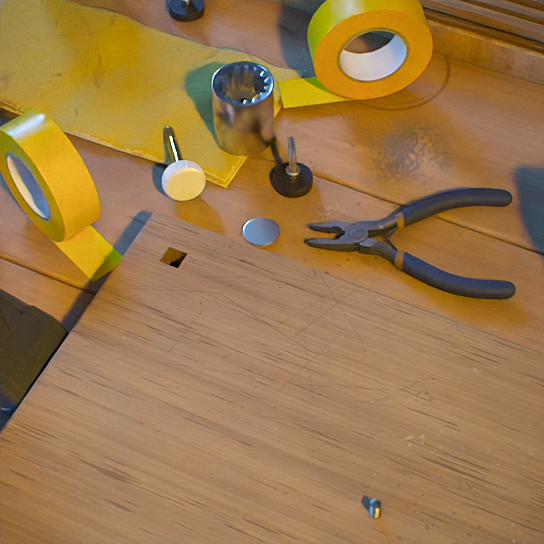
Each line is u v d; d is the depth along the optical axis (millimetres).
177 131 781
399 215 731
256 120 746
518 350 658
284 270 691
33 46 820
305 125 785
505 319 699
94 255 729
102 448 630
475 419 635
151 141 774
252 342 664
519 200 747
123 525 606
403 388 646
